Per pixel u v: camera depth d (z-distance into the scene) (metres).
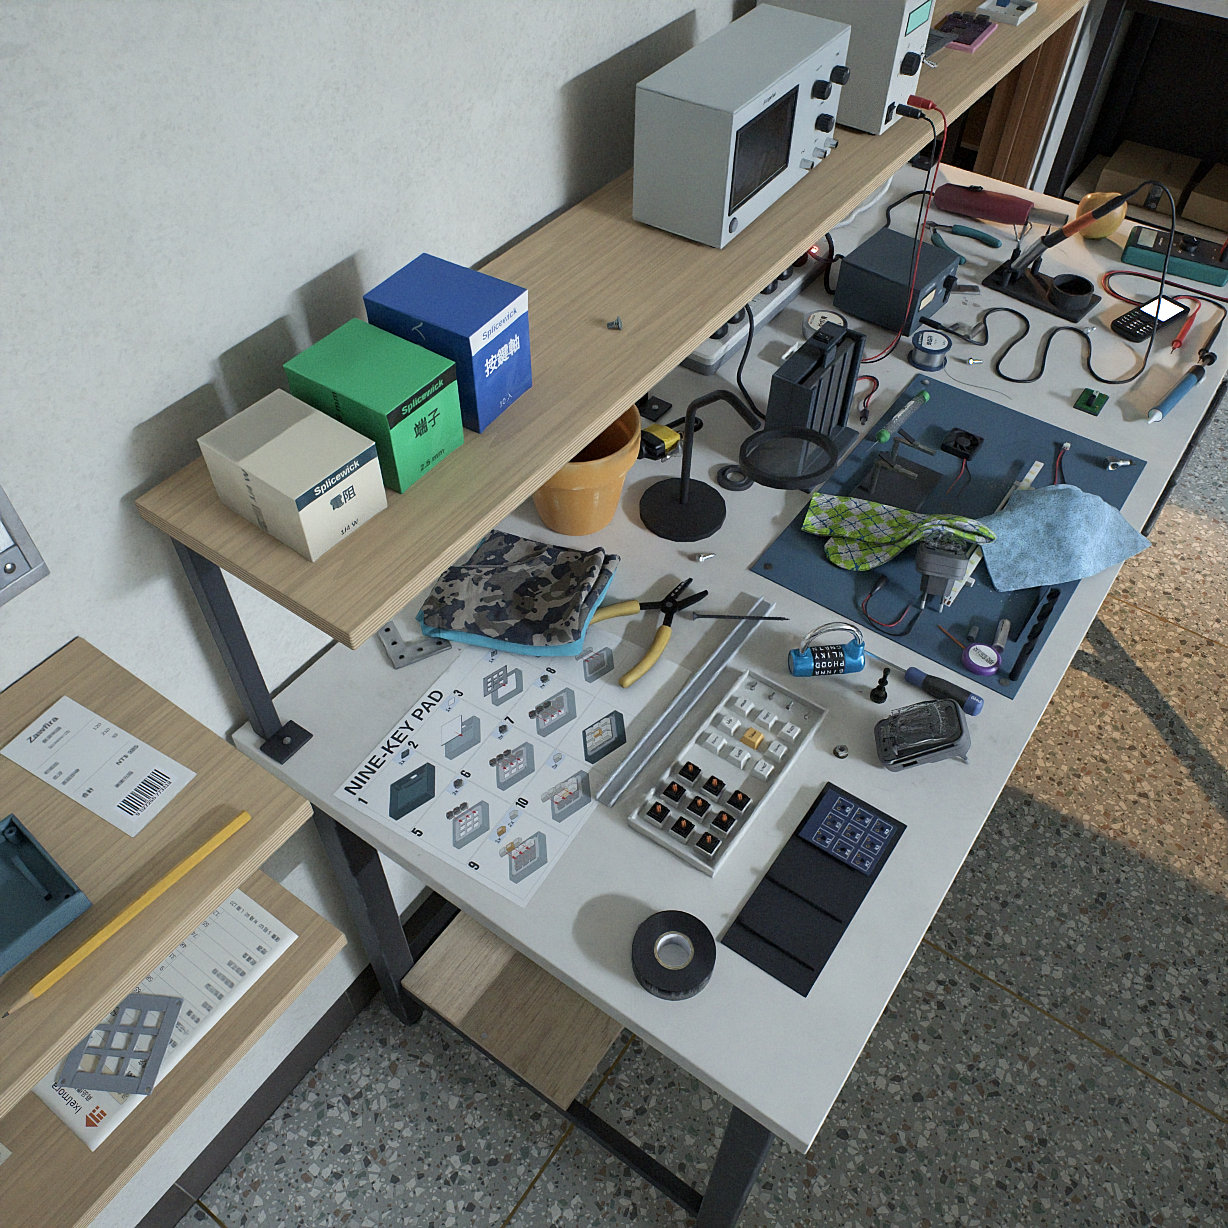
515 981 1.422
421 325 0.774
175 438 0.795
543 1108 1.476
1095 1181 1.425
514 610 1.079
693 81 0.942
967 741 0.941
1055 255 1.587
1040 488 1.175
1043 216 1.581
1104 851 1.754
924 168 1.756
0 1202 0.770
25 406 0.682
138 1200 1.264
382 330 0.785
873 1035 1.550
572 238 1.020
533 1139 1.450
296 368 0.753
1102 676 1.998
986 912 1.680
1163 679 1.996
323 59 0.753
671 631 1.077
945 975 1.611
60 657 0.786
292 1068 1.453
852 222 1.642
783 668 1.057
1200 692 1.977
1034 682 1.050
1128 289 1.528
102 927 0.642
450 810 0.944
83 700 0.761
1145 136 3.024
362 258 0.873
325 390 0.744
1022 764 1.865
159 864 0.677
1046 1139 1.459
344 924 1.388
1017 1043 1.545
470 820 0.938
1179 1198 1.413
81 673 0.777
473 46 0.869
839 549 1.155
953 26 1.370
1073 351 1.424
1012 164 2.633
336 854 1.159
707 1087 1.498
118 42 0.627
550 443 0.818
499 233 1.008
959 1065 1.523
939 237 1.590
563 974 0.853
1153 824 1.789
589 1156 1.437
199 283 0.751
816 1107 0.784
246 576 0.730
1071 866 1.735
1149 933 1.660
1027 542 1.144
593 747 0.991
